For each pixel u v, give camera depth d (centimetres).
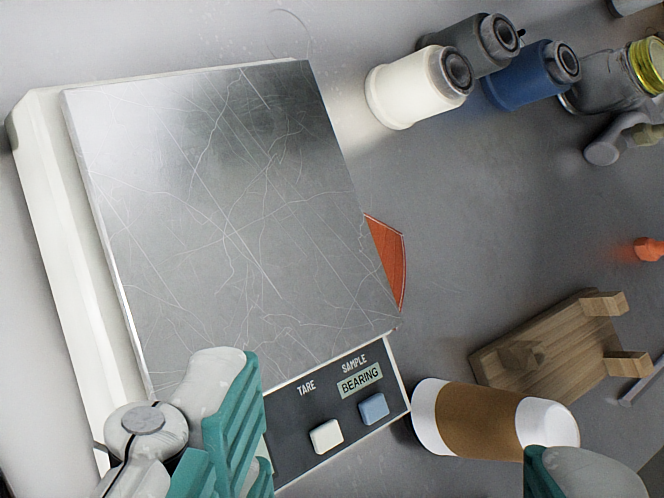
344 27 58.9
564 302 62.1
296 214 39.3
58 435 36.5
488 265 59.3
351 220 41.5
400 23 63.3
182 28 49.5
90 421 36.2
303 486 43.3
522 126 68.6
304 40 55.8
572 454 8.8
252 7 53.9
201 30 50.4
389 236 53.4
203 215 36.0
